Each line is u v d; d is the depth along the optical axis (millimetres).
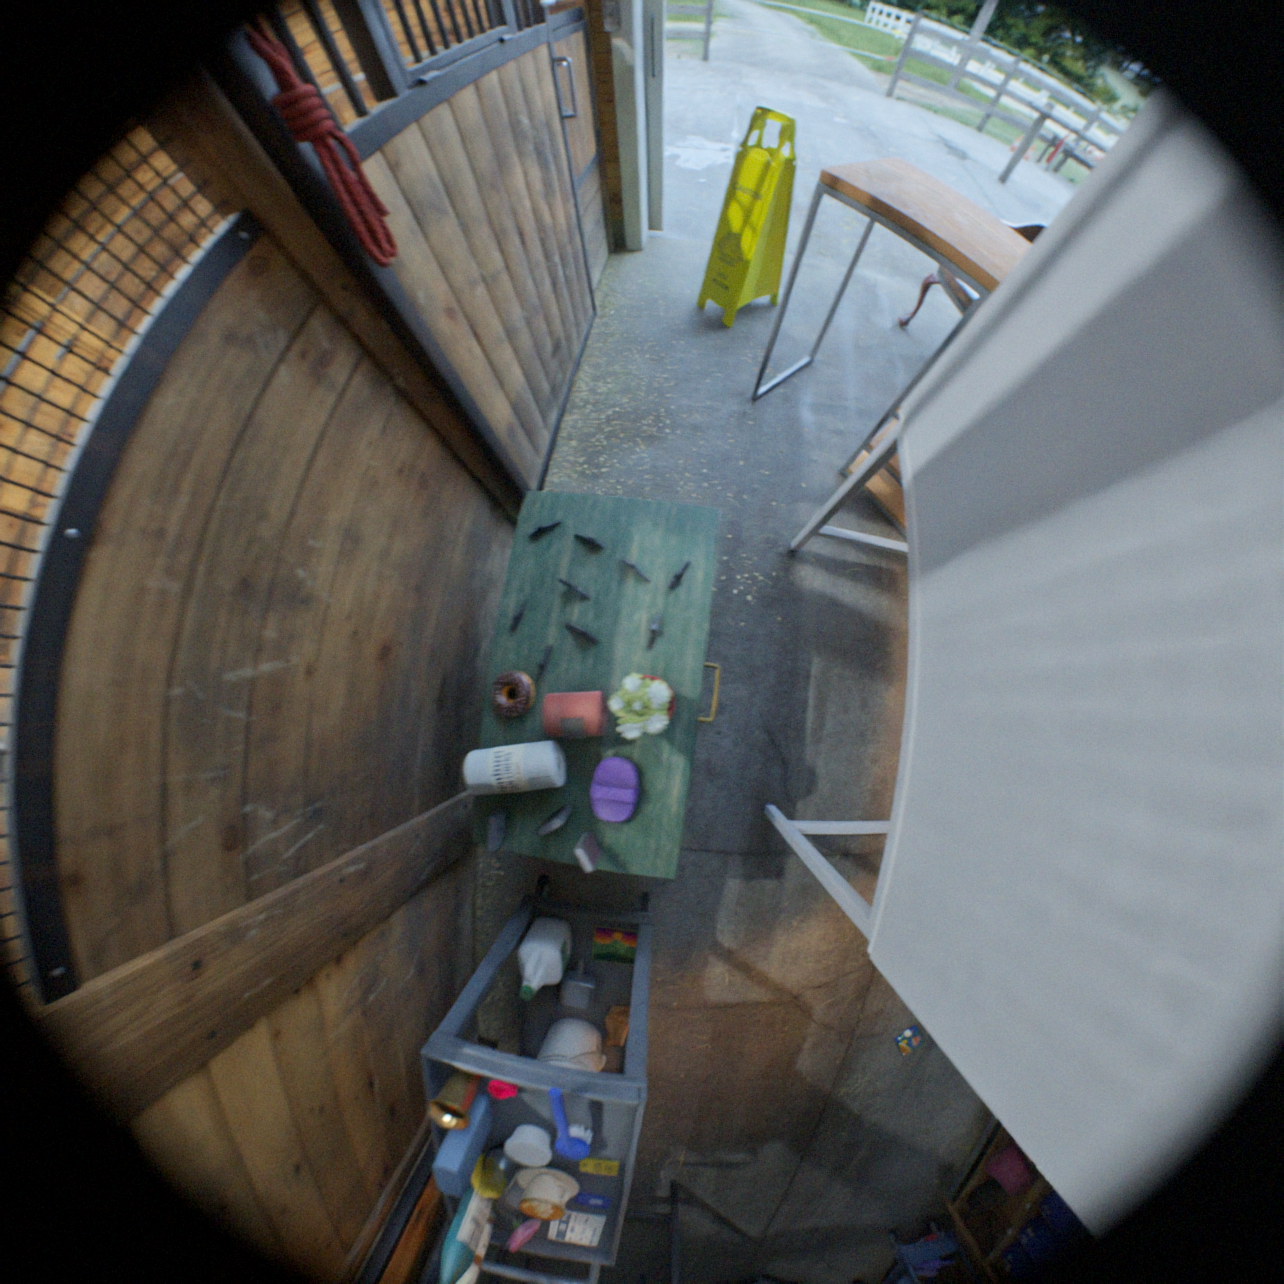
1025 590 337
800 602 1393
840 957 1188
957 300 1202
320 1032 420
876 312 1656
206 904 286
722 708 1336
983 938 286
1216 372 107
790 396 1532
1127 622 209
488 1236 295
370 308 458
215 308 227
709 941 1206
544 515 853
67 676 155
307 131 159
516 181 615
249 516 375
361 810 669
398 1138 515
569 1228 351
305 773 521
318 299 369
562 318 1190
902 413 621
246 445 341
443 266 531
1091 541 248
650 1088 1080
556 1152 374
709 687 1346
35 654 122
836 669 1358
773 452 1484
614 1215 368
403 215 384
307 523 488
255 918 351
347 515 579
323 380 438
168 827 257
